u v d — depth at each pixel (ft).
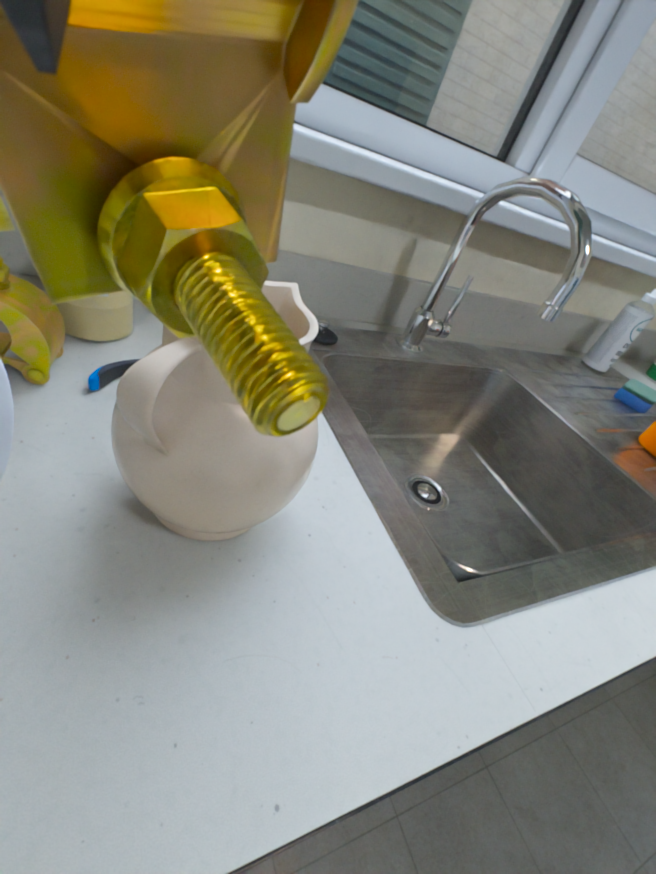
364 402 2.242
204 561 0.935
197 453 0.715
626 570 1.360
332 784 0.694
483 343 2.788
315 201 1.893
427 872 2.892
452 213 2.174
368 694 0.822
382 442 2.434
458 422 2.676
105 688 0.699
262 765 0.684
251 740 0.706
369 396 2.226
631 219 2.779
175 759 0.657
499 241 2.403
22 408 1.116
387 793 0.707
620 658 1.085
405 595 1.030
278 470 0.785
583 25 1.948
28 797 0.578
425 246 2.256
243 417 0.728
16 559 0.815
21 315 1.061
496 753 3.634
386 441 2.455
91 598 0.802
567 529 2.141
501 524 2.186
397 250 2.214
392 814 3.081
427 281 2.401
